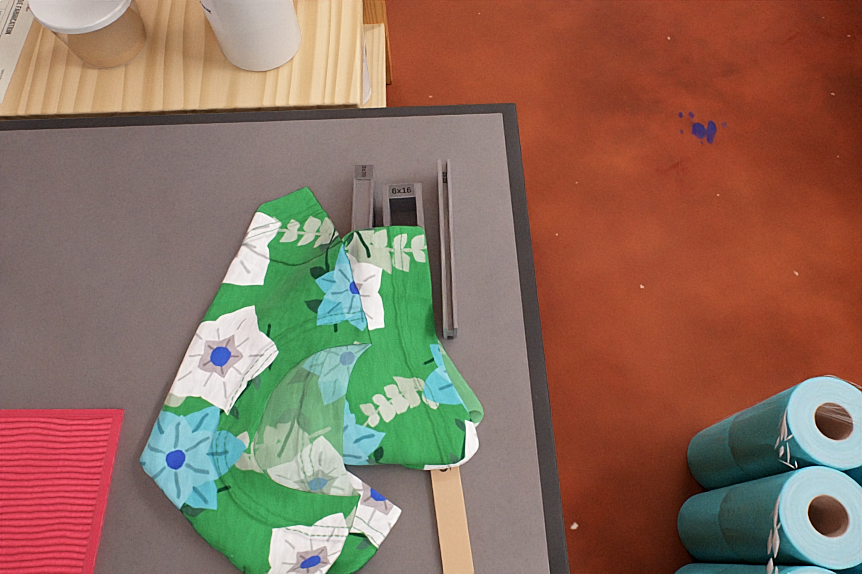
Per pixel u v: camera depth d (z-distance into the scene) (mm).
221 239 441
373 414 367
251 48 520
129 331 414
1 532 364
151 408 395
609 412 1306
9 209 448
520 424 394
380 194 456
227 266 433
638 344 1362
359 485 377
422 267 409
